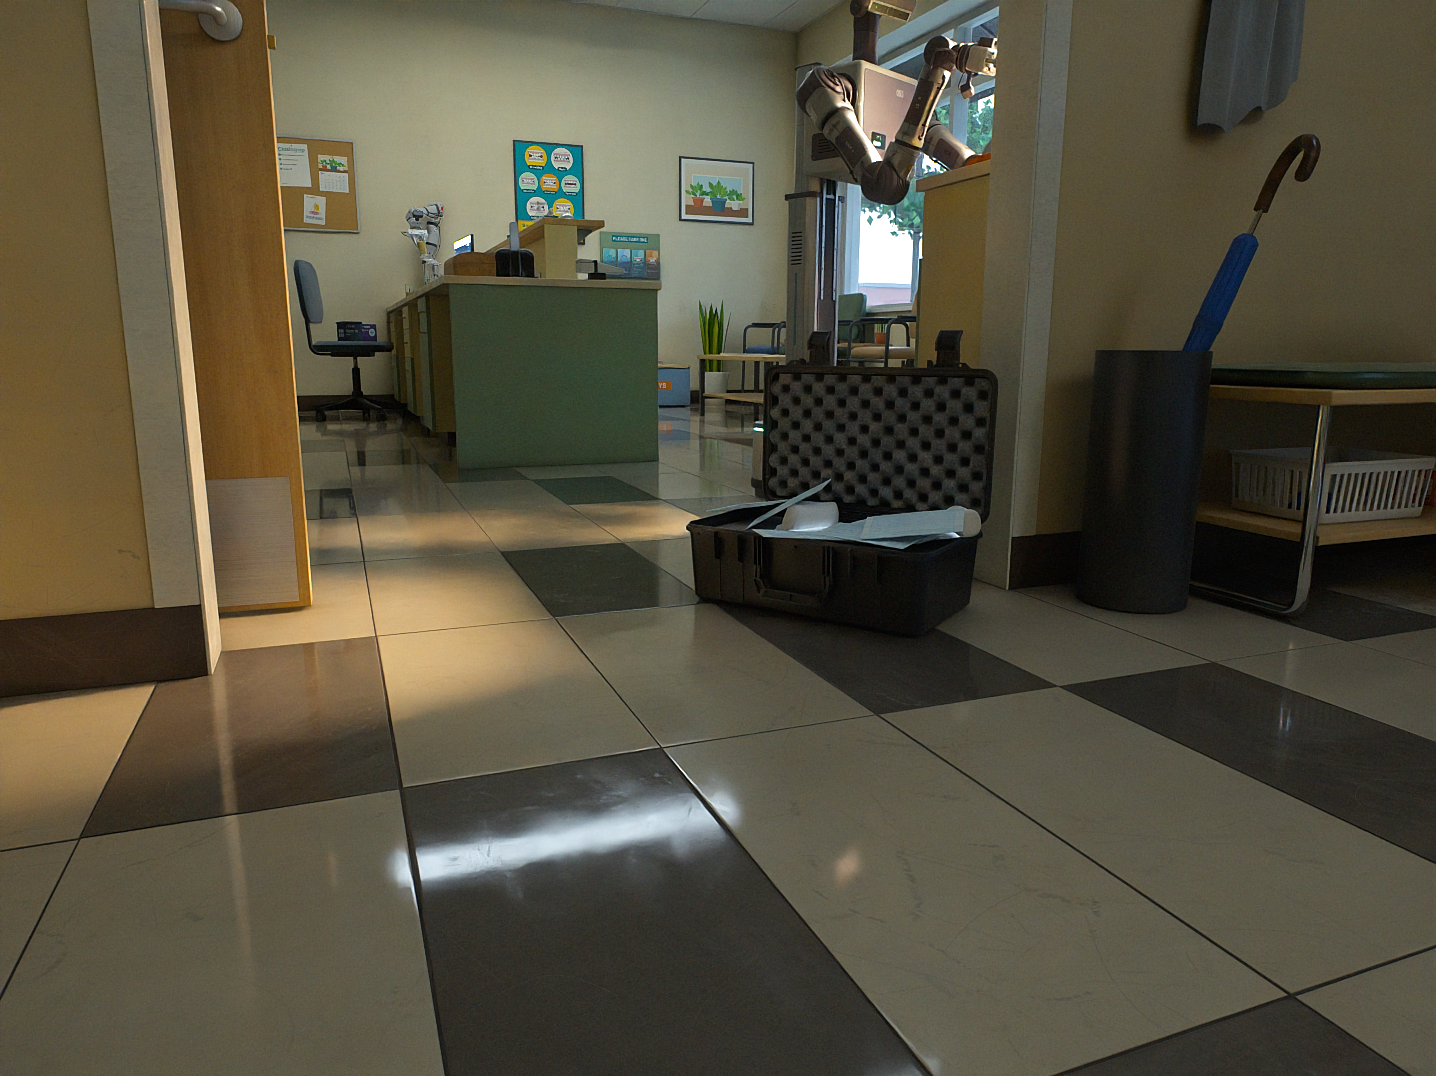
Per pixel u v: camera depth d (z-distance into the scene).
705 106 7.692
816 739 1.207
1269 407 2.142
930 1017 0.708
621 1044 0.679
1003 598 1.887
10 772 1.102
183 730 1.224
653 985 0.742
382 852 0.934
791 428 2.032
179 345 1.336
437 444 4.712
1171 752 1.174
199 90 1.570
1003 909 0.845
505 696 1.348
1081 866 0.915
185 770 1.110
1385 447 2.309
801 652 1.549
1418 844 0.959
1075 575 2.012
